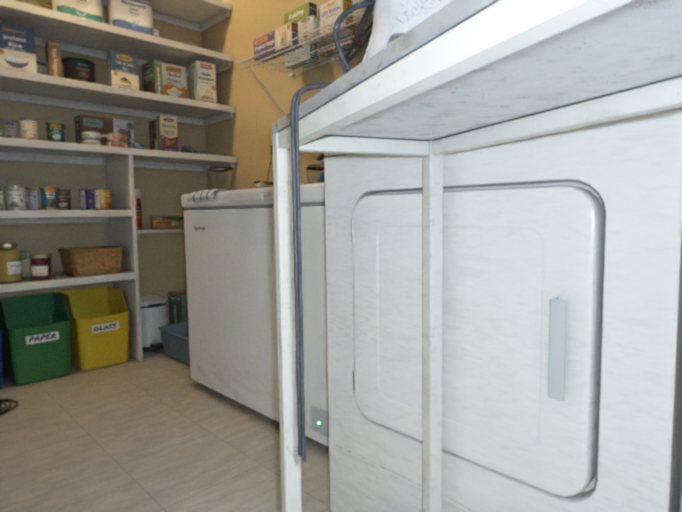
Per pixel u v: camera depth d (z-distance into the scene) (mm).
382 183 975
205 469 1423
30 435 1662
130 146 2472
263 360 1691
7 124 2199
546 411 749
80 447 1570
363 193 1016
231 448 1548
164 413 1831
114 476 1391
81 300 2583
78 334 2318
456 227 845
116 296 2596
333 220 1087
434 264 829
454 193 843
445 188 888
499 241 789
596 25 317
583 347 703
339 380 1109
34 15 2132
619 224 670
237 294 1784
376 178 986
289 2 2390
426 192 827
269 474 1390
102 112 2621
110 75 2364
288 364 738
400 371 961
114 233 2612
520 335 775
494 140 667
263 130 2620
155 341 2690
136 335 2487
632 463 680
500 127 655
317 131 565
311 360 1500
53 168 2479
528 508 797
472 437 849
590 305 695
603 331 695
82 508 1241
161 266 2910
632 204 657
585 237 691
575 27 320
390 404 983
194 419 1773
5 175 2337
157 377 2241
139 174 2789
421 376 924
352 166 1032
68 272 2371
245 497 1278
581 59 388
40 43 2393
